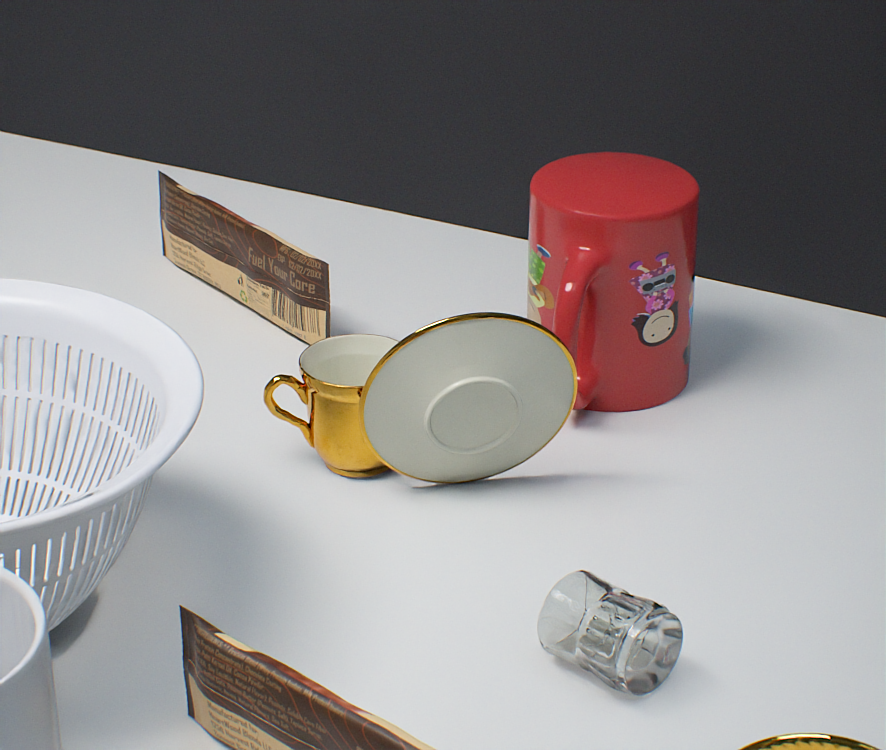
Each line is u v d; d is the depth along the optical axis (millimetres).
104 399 1049
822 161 1286
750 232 1330
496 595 1034
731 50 1284
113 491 879
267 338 1282
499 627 1009
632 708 950
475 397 1077
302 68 1440
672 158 1335
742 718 942
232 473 1138
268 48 1447
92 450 1053
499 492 1121
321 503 1111
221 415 1196
